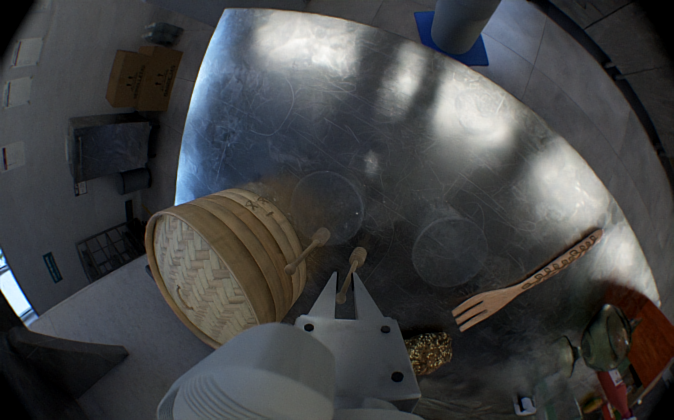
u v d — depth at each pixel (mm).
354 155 272
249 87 281
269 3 720
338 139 271
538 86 702
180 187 389
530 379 291
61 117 630
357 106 251
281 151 298
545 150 192
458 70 201
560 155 185
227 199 284
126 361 209
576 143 703
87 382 111
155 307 339
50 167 679
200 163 352
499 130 208
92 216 1319
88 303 229
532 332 264
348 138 267
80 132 722
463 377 336
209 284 223
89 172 927
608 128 559
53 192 774
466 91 207
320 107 264
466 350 313
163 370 245
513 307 264
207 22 582
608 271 183
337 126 266
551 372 269
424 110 230
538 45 608
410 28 822
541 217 218
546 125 182
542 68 653
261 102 283
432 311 308
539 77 681
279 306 267
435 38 307
